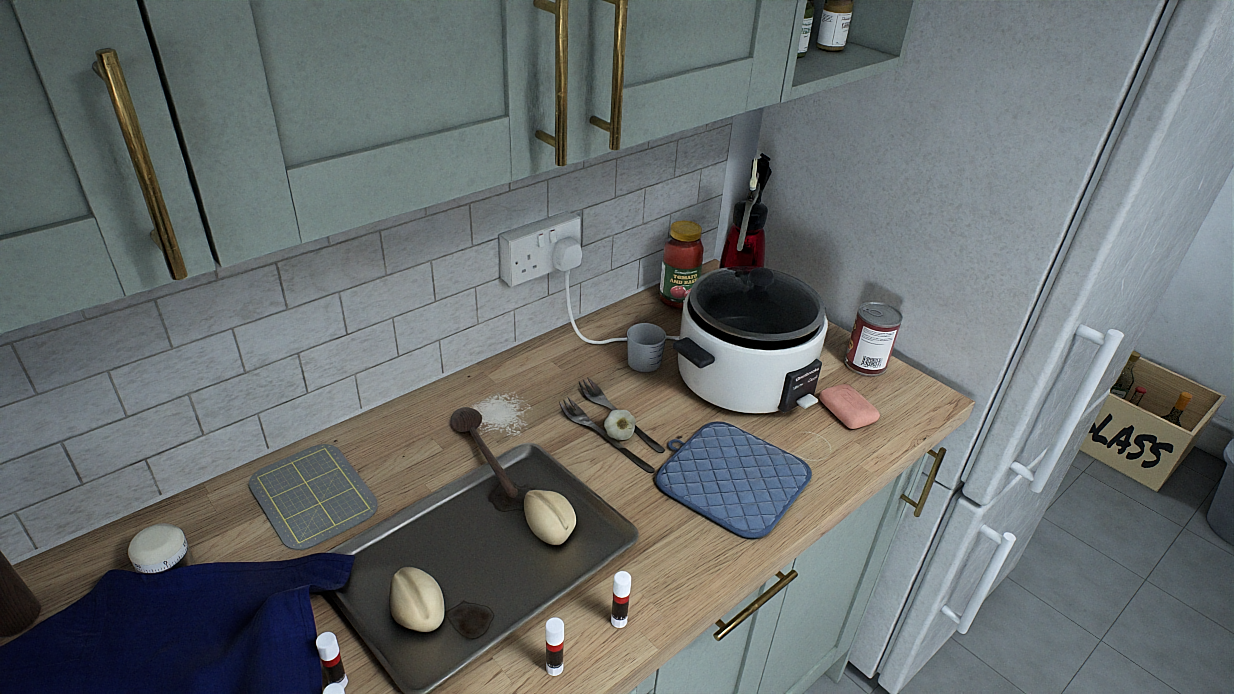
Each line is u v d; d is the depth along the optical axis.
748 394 1.246
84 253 0.588
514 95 0.774
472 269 1.273
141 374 0.994
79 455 0.991
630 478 1.168
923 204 1.322
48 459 0.968
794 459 1.201
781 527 1.105
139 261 0.616
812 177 1.474
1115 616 2.099
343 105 0.673
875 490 1.211
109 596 0.964
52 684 0.860
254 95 0.614
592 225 1.410
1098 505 2.424
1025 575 2.196
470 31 0.718
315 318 1.123
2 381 0.892
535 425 1.252
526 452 1.192
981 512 1.469
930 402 1.343
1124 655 2.005
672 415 1.286
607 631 0.959
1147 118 1.034
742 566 1.047
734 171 1.625
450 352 1.329
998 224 1.237
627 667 0.922
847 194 1.429
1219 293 2.463
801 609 1.428
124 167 0.578
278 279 1.056
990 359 1.333
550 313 1.448
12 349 0.883
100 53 0.500
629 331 1.473
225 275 1.005
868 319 1.349
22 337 0.884
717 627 1.177
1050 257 1.196
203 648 0.913
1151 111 1.028
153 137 0.581
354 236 1.101
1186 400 2.380
